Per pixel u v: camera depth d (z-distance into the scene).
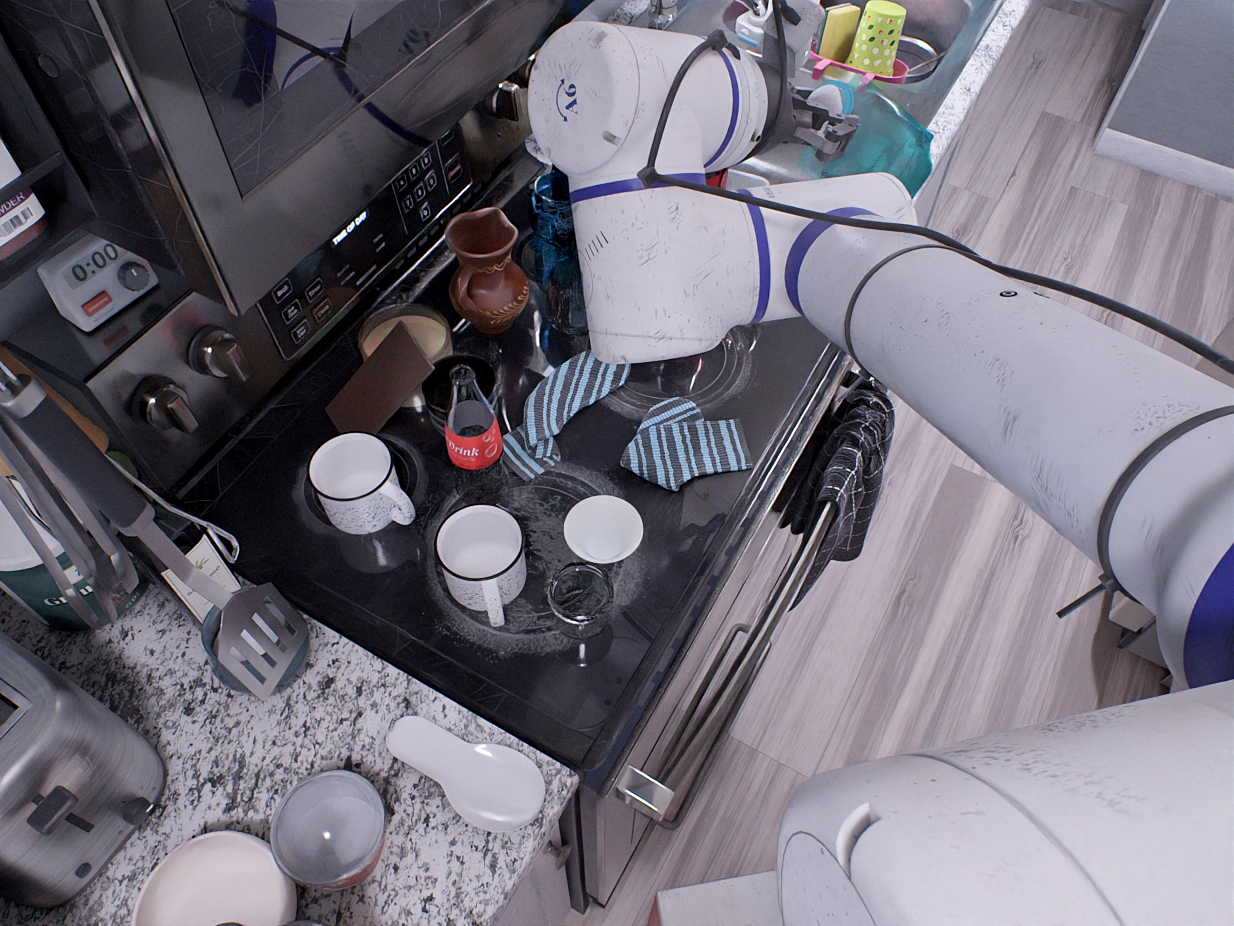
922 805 0.170
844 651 1.937
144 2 0.391
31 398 0.517
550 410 1.106
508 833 0.845
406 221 1.116
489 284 1.116
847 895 0.173
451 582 0.937
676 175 0.634
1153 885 0.149
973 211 2.752
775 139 0.757
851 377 1.318
